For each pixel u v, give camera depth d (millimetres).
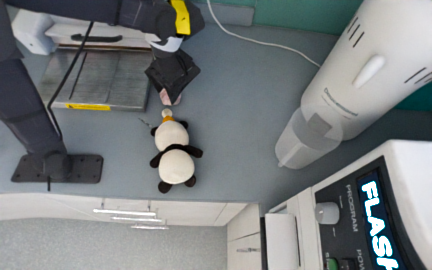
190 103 682
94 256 1243
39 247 1235
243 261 831
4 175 538
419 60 394
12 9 760
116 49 698
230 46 799
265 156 635
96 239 1283
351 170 259
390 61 415
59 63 653
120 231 1320
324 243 299
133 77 658
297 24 855
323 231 305
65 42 659
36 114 371
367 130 712
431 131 741
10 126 364
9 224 1274
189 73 586
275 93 733
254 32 844
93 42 664
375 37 412
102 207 637
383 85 460
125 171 576
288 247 385
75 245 1254
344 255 253
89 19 324
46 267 1202
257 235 669
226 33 825
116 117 636
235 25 849
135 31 680
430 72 417
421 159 199
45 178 533
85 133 606
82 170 553
